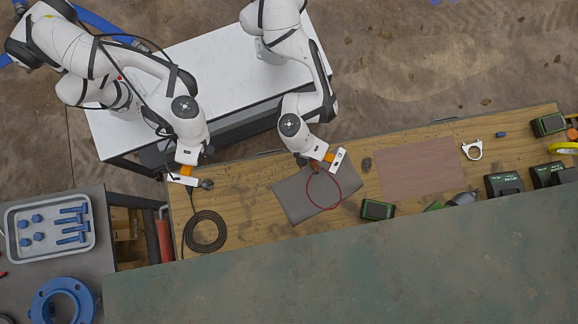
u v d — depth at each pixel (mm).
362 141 1539
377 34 2536
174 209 1500
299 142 1177
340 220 1495
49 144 2431
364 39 2532
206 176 1518
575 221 916
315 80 1146
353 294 887
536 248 904
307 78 1739
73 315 1462
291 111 1160
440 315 873
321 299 885
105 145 1694
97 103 1721
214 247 1473
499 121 1551
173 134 1104
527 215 922
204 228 1490
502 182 1461
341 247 912
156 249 2036
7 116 2456
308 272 900
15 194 2386
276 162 1526
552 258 898
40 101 2470
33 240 1496
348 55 2516
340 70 2502
